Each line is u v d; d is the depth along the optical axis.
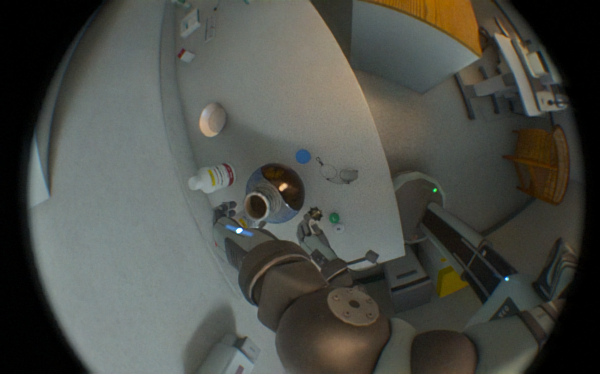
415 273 0.984
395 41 0.585
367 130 0.415
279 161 0.480
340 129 0.428
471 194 1.127
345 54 1.080
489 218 1.114
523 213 0.842
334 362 0.052
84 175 0.150
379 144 0.417
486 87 0.669
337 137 0.434
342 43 1.053
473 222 1.174
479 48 0.283
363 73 1.101
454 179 1.144
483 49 0.609
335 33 1.033
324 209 0.490
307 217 0.395
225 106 0.468
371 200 0.458
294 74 0.409
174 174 0.453
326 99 0.414
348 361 0.052
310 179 0.476
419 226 1.055
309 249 0.378
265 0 0.337
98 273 0.143
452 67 0.525
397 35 0.529
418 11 0.320
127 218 0.267
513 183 0.939
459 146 1.065
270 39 0.387
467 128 1.002
